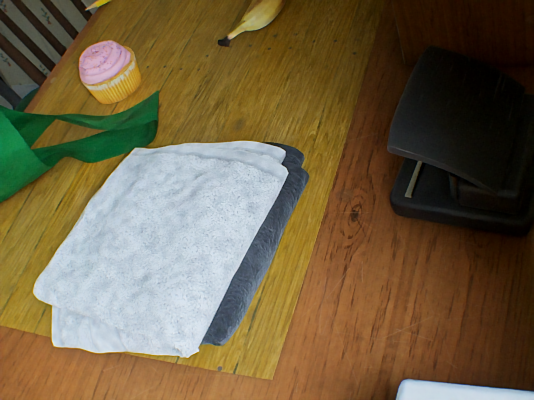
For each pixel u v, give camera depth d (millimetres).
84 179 614
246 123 597
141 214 480
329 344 434
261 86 625
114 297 443
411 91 456
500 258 436
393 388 400
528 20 505
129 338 444
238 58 665
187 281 423
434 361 404
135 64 674
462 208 452
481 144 433
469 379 388
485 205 439
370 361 417
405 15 543
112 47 658
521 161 434
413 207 467
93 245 483
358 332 433
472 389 312
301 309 458
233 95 628
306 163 544
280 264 487
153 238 461
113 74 652
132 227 474
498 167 429
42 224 592
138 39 748
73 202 598
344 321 442
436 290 436
